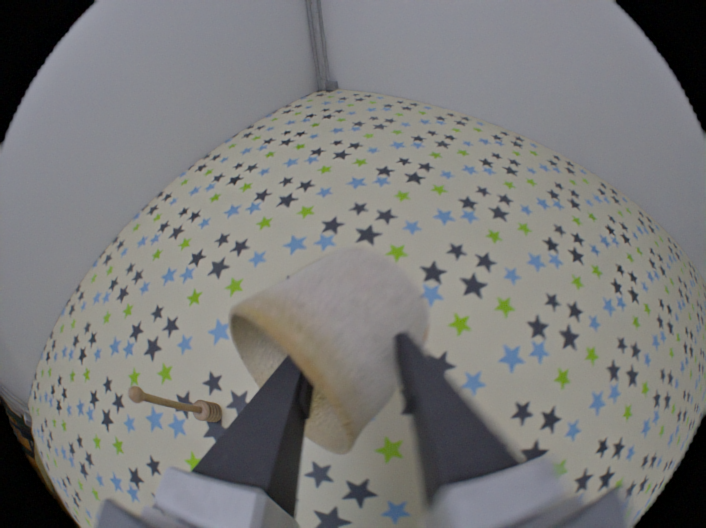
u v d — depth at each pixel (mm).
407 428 190
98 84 178
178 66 298
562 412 173
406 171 375
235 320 107
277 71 501
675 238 269
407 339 90
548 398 184
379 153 408
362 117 502
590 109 296
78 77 127
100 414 181
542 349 213
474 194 341
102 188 295
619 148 299
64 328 251
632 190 330
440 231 305
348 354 80
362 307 93
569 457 144
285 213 339
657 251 263
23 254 156
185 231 341
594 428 152
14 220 116
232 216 346
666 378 141
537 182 360
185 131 402
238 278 285
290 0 369
